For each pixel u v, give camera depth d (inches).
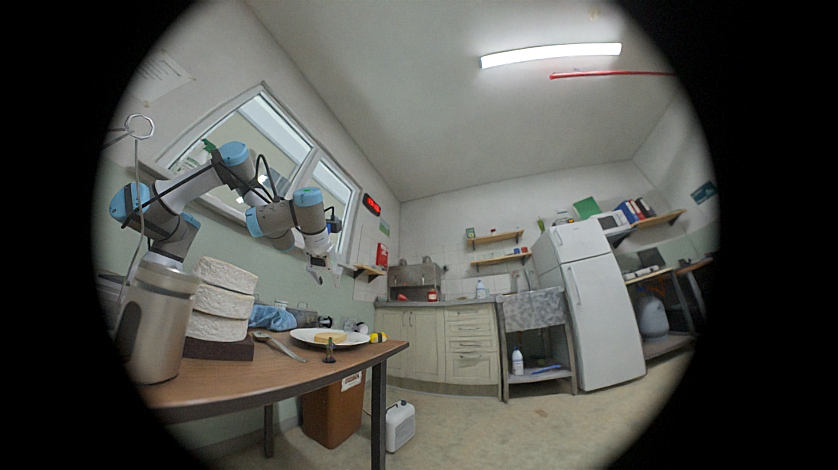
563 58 28.79
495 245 75.27
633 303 30.39
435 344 48.02
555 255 43.84
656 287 29.17
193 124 14.84
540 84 39.63
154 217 5.42
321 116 49.46
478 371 38.67
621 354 19.99
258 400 3.28
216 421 9.07
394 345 14.65
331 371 6.98
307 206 11.31
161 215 5.89
